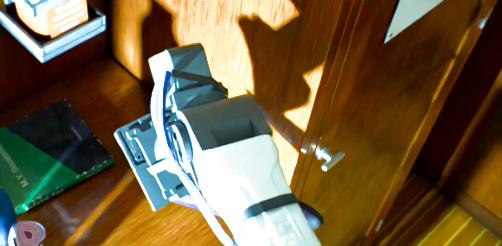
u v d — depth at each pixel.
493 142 1.976
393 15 0.902
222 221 1.036
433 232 2.142
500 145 1.963
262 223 0.527
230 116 0.593
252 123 0.594
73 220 1.008
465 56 1.344
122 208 1.030
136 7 1.077
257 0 0.849
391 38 0.961
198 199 0.593
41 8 0.867
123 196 1.044
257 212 0.530
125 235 1.002
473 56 1.871
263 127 0.588
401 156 1.522
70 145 1.073
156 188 0.770
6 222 0.803
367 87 1.021
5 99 1.105
